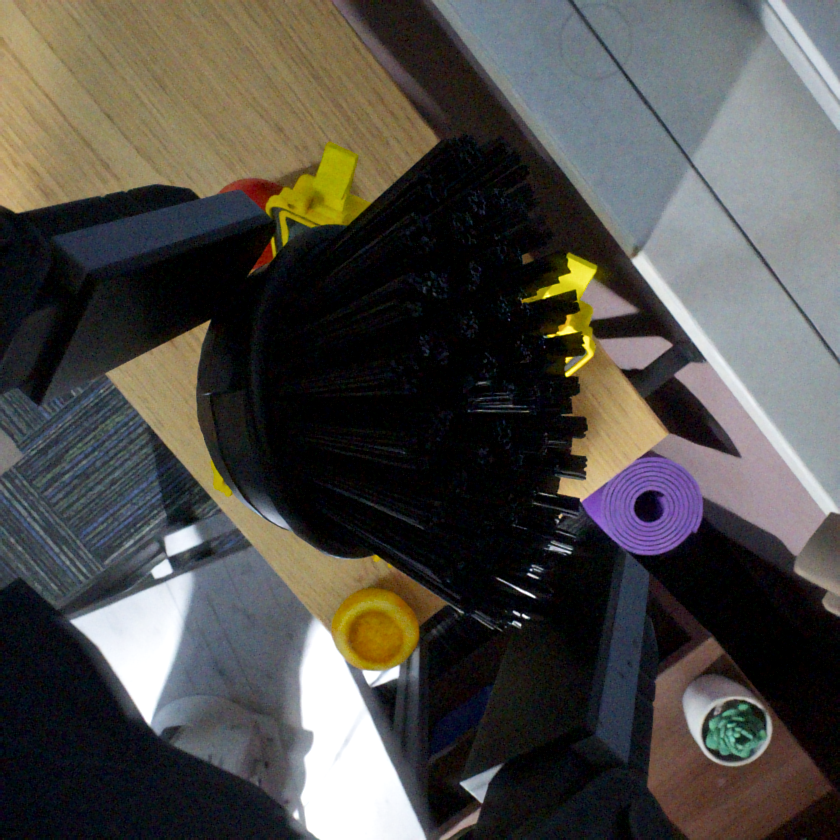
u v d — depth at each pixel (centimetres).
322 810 80.0
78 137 57.1
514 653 10.3
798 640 128.5
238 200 9.7
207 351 9.8
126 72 56.6
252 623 77.6
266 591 77.3
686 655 81.0
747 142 41.8
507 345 10.4
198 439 59.7
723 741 74.3
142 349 9.6
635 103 41.6
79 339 7.8
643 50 41.2
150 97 56.8
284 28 56.2
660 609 101.9
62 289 7.2
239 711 77.8
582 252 75.5
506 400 9.9
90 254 7.2
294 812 79.1
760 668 135.9
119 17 56.1
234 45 56.4
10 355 7.1
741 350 43.1
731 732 73.3
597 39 41.2
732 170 42.0
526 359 10.4
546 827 6.2
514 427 12.2
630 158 41.9
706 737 76.4
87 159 57.3
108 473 135.0
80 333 7.7
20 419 133.8
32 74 56.5
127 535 136.3
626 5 41.0
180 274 8.7
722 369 43.8
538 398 10.9
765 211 42.2
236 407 9.6
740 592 137.9
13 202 57.6
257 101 56.8
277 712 78.8
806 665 129.3
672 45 41.2
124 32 56.2
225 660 78.1
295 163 57.3
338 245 9.2
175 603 77.4
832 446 43.8
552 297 13.0
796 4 35.7
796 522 76.9
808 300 42.8
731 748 74.0
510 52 41.2
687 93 41.5
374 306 7.9
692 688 79.4
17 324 6.0
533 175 71.4
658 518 74.2
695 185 42.1
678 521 73.9
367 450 7.8
